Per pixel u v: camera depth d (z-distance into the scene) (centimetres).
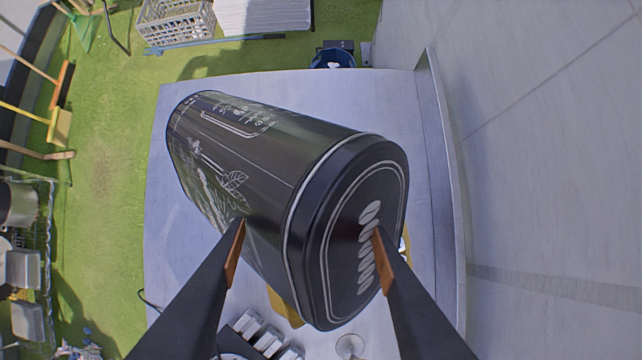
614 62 19.5
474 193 55.9
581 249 26.1
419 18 78.1
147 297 51.8
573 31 24.1
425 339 7.7
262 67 162.3
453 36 57.8
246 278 53.2
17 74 132.1
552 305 30.0
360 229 12.9
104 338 128.0
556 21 26.4
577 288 25.9
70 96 160.6
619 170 20.6
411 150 58.7
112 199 145.5
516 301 38.6
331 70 62.3
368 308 52.3
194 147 17.5
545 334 30.1
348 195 11.1
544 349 29.5
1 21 110.4
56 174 148.3
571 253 27.8
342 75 62.0
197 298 8.3
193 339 6.9
